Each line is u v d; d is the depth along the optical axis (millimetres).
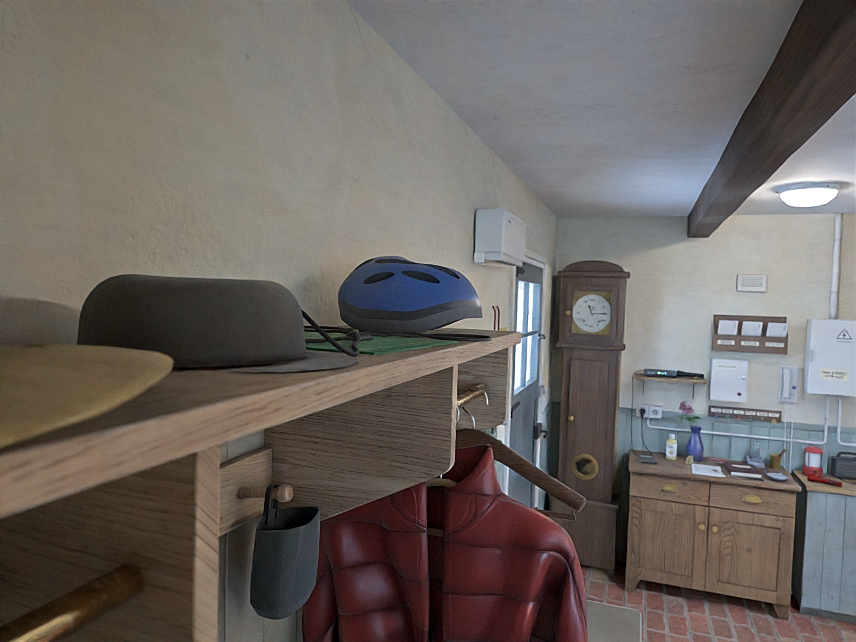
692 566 3643
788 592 3463
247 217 940
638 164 2562
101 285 508
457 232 2003
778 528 3477
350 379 496
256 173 956
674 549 3676
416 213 1640
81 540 389
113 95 695
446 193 1875
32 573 405
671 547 3681
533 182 3023
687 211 3814
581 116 1922
